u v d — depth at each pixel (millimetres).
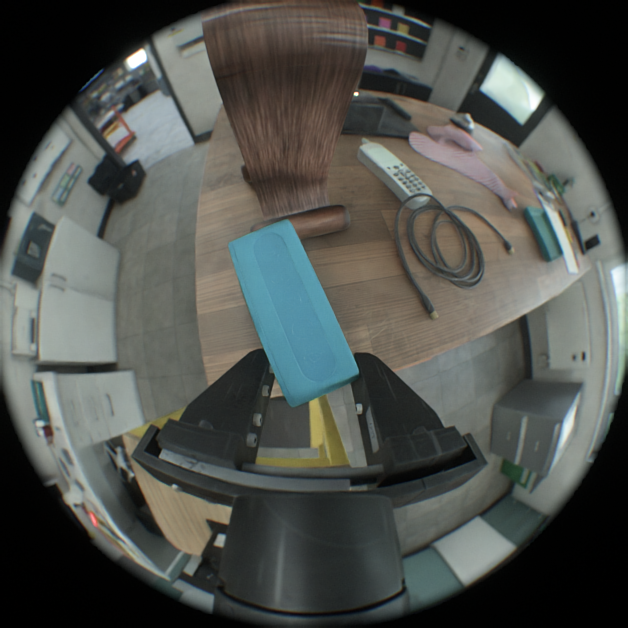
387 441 61
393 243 222
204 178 242
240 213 228
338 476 57
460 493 877
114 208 1323
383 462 60
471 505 823
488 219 239
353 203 232
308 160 140
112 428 646
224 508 195
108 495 467
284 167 143
